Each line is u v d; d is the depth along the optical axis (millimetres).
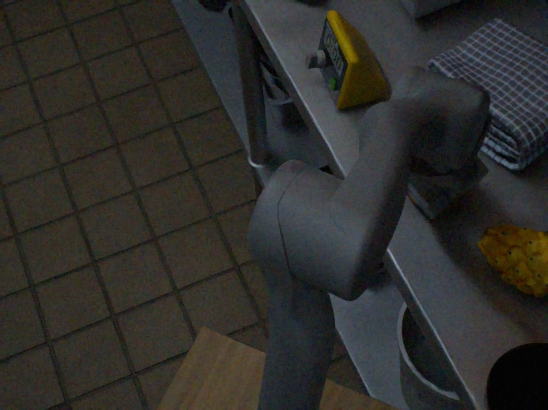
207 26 2175
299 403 627
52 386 1965
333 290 528
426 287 1041
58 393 1956
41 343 2021
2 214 2209
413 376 1471
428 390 1458
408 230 1082
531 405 947
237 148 2276
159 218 2178
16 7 2580
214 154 2270
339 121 1174
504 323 1012
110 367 1981
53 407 1942
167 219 2176
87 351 2004
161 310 2048
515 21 1249
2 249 2156
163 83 2402
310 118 1184
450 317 1019
